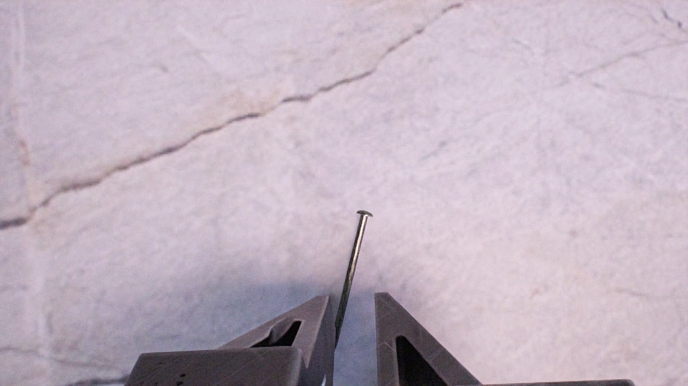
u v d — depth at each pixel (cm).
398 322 11.1
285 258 14.7
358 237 14.4
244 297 14.6
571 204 15.0
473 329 14.6
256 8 15.5
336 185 15.0
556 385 6.6
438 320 14.6
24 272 14.5
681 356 14.6
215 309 14.5
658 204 15.1
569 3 15.7
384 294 12.0
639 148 15.3
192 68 15.3
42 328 14.4
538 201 15.0
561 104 15.4
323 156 15.1
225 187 14.9
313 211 14.9
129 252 14.6
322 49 15.4
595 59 15.5
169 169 14.9
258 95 15.2
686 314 14.8
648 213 15.1
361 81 15.3
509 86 15.4
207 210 14.8
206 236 14.7
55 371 14.3
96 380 14.3
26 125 15.0
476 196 15.0
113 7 15.4
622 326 14.7
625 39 15.6
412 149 15.1
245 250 14.7
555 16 15.7
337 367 14.4
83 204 14.8
